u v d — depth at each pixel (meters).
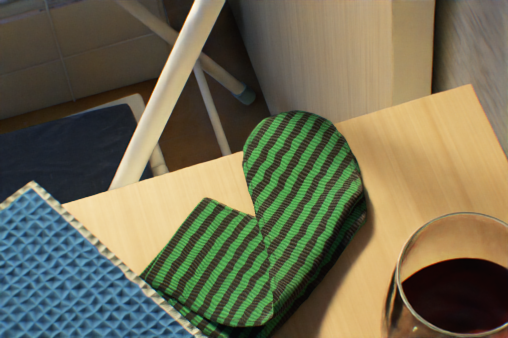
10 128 1.940
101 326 0.808
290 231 0.824
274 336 0.801
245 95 1.906
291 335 0.800
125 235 0.846
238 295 0.805
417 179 0.850
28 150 1.609
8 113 1.936
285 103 1.699
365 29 1.062
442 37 1.023
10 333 0.810
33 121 1.943
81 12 1.796
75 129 1.620
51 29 1.808
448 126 0.870
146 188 0.864
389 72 1.021
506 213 0.832
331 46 1.241
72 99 1.950
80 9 1.790
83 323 0.810
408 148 0.863
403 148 0.864
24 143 1.616
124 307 0.814
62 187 1.573
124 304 0.816
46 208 0.858
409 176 0.852
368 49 1.074
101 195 0.864
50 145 1.609
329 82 1.313
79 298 0.820
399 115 0.877
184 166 1.880
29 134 1.623
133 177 1.011
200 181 0.863
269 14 1.599
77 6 1.784
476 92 0.973
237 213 0.841
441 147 0.862
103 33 1.845
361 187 0.840
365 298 0.809
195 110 1.929
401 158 0.860
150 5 1.822
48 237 0.845
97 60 1.890
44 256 0.838
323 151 0.860
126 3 1.671
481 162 0.853
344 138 0.866
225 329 0.802
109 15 1.817
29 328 0.811
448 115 0.874
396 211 0.839
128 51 1.892
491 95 0.935
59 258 0.836
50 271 0.832
